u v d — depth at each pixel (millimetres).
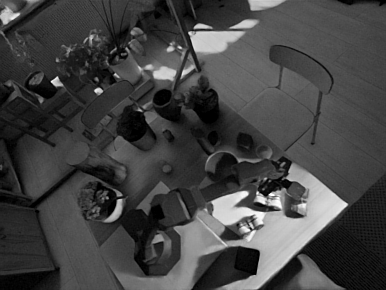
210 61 2337
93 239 1894
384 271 1327
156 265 930
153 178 1122
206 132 1146
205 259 898
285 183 737
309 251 1456
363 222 1443
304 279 1036
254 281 839
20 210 1964
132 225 978
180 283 888
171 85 2287
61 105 2447
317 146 1712
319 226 854
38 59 2450
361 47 1944
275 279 1445
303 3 2317
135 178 1149
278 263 842
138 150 1213
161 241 890
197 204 646
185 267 906
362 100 1760
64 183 2210
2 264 1513
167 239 924
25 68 2433
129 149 1231
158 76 2449
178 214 633
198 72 2310
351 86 1829
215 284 869
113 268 981
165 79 2404
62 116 2527
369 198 1486
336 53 1985
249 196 966
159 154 1168
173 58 2499
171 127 1215
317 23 2169
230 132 1111
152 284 913
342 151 1650
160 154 1167
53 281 1841
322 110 1813
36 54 2413
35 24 2248
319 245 1455
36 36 2317
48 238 2012
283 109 1398
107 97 1432
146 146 1160
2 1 2003
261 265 854
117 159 1226
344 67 1912
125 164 1199
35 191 2267
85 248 1881
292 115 1367
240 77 2156
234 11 2542
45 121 2648
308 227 862
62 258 1900
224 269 881
